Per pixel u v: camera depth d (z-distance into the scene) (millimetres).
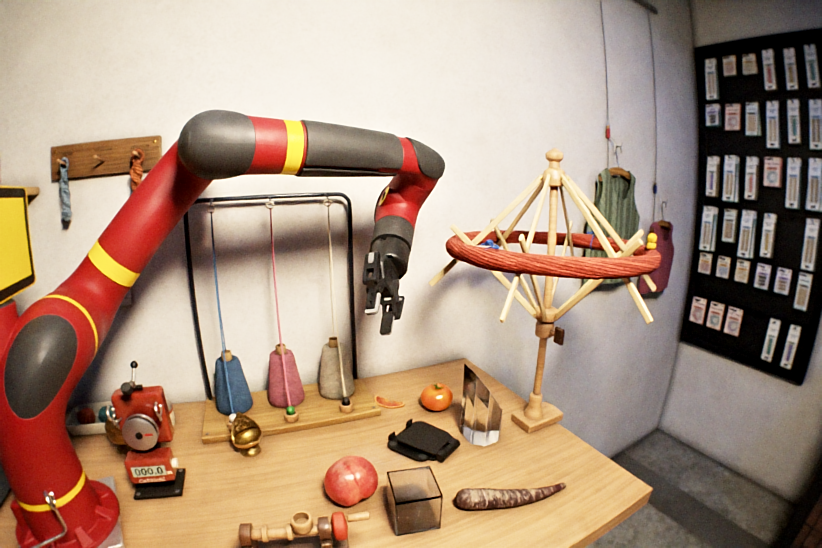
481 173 1115
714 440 1580
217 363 821
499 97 1092
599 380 1554
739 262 1415
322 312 1005
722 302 1554
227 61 793
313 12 843
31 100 613
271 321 956
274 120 530
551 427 805
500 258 601
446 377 1080
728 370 1538
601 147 1301
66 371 399
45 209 681
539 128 1171
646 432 1896
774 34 1051
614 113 1305
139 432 540
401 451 739
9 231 390
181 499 563
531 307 773
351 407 870
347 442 780
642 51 1330
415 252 1078
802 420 1115
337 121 927
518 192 1180
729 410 1513
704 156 1567
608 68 1258
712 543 1059
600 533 511
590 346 1474
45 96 628
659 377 1812
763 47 1133
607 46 1240
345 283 1016
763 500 1169
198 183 632
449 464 705
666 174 1511
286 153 535
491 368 1271
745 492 1263
